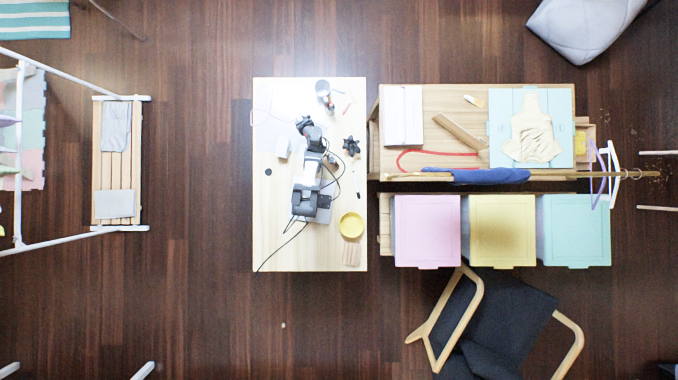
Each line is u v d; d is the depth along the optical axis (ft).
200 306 7.188
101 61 7.324
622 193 7.260
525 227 5.099
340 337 7.174
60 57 7.326
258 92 4.923
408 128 4.623
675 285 7.210
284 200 4.891
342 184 4.898
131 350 7.162
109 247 7.219
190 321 7.180
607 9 6.310
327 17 7.355
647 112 7.307
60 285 7.197
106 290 7.195
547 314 5.945
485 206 5.107
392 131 4.623
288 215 4.825
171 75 7.318
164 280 7.202
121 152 7.018
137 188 7.004
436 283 7.206
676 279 7.213
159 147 7.276
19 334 7.169
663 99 7.315
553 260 5.086
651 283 7.210
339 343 7.171
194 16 7.352
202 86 7.312
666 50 7.343
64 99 7.302
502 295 5.909
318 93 4.900
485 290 5.921
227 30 7.345
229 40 7.339
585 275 7.213
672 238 7.236
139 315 7.182
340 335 7.175
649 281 7.211
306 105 4.919
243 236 7.228
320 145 4.020
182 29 7.345
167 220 7.235
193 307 7.187
